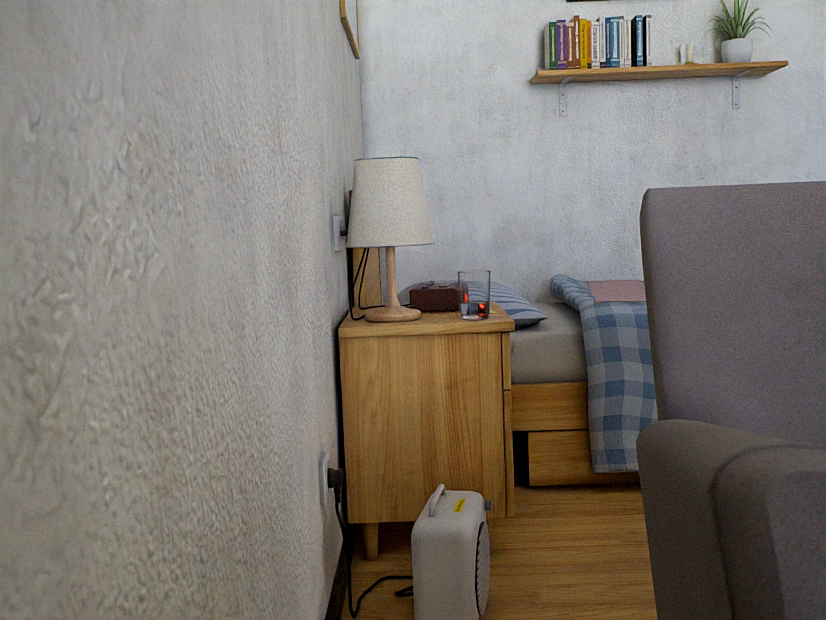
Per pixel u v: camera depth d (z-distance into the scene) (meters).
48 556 0.408
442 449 1.791
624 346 2.187
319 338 1.540
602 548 1.867
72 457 0.440
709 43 3.097
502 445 1.789
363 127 3.136
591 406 2.194
